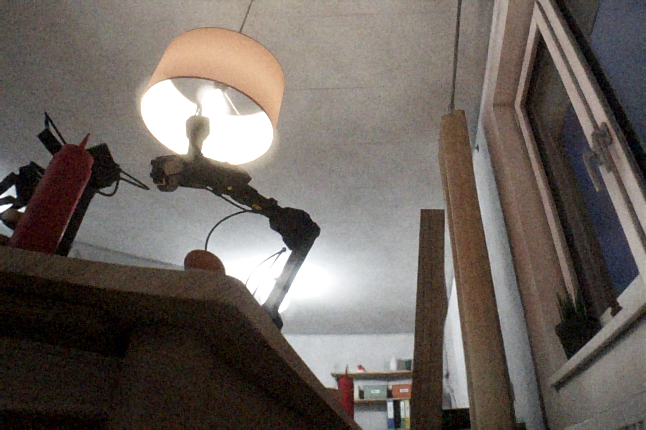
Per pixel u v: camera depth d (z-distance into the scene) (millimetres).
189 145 902
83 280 305
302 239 1073
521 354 1688
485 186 2492
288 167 2877
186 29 2182
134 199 3108
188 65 1226
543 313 1450
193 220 3283
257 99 1268
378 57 2344
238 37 1367
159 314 333
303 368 487
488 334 1478
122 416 281
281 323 827
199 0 2085
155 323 350
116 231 3432
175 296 305
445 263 3858
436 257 548
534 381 1488
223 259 3706
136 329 343
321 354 4859
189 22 2157
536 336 1501
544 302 1483
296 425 656
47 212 414
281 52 2295
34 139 2686
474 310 1586
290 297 4263
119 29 2162
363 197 3121
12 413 476
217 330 353
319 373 4667
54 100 2458
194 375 330
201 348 355
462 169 2094
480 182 2643
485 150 2478
